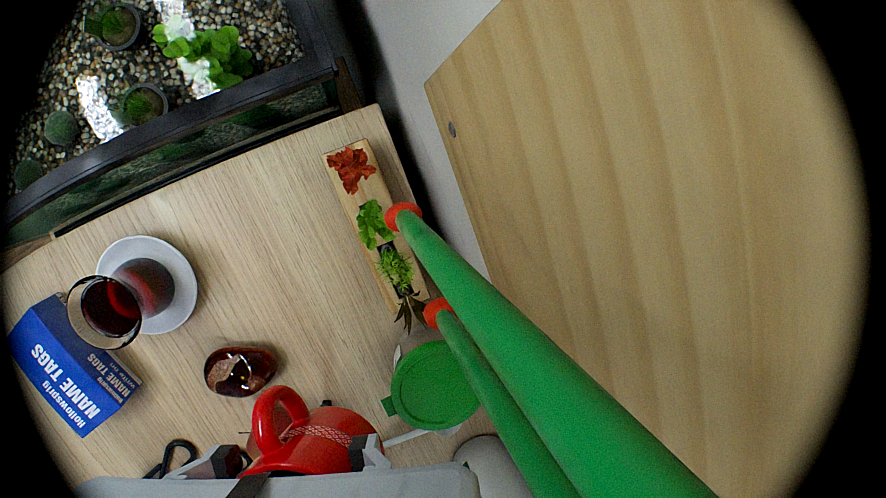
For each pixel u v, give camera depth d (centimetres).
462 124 17.4
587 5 7.0
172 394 38.6
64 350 30.6
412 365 35.5
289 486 15.6
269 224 37.2
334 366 41.9
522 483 40.4
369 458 18.8
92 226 33.4
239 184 35.8
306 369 41.2
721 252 6.4
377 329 42.0
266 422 20.4
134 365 37.1
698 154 6.1
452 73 15.9
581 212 10.7
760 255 5.6
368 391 43.4
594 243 10.7
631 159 7.8
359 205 35.2
